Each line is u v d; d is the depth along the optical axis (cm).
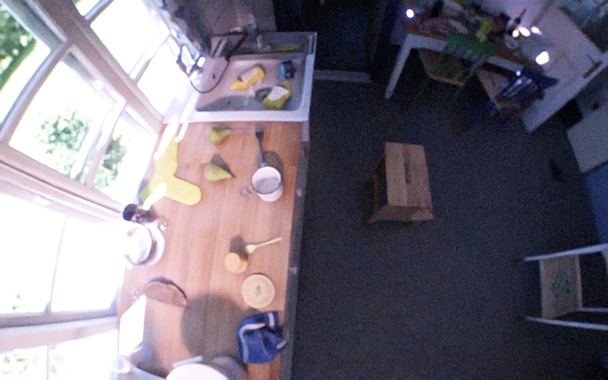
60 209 45.1
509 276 132.3
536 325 115.8
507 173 161.7
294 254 95.7
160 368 52.4
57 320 39.3
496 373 107.5
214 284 62.3
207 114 82.2
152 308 59.3
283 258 64.7
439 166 165.0
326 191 160.2
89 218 56.5
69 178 42.8
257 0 128.1
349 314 131.7
